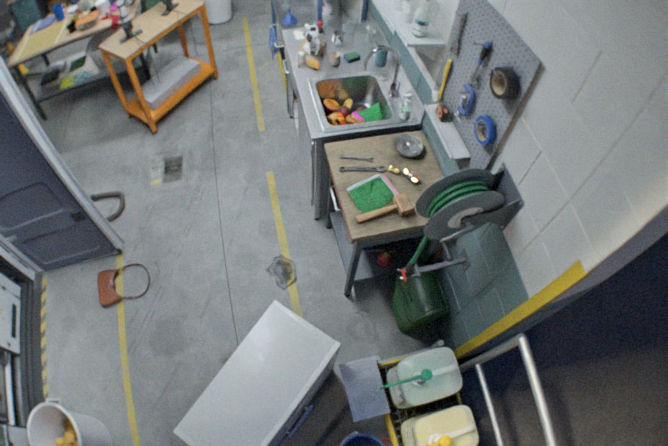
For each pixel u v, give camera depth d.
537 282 1.350
